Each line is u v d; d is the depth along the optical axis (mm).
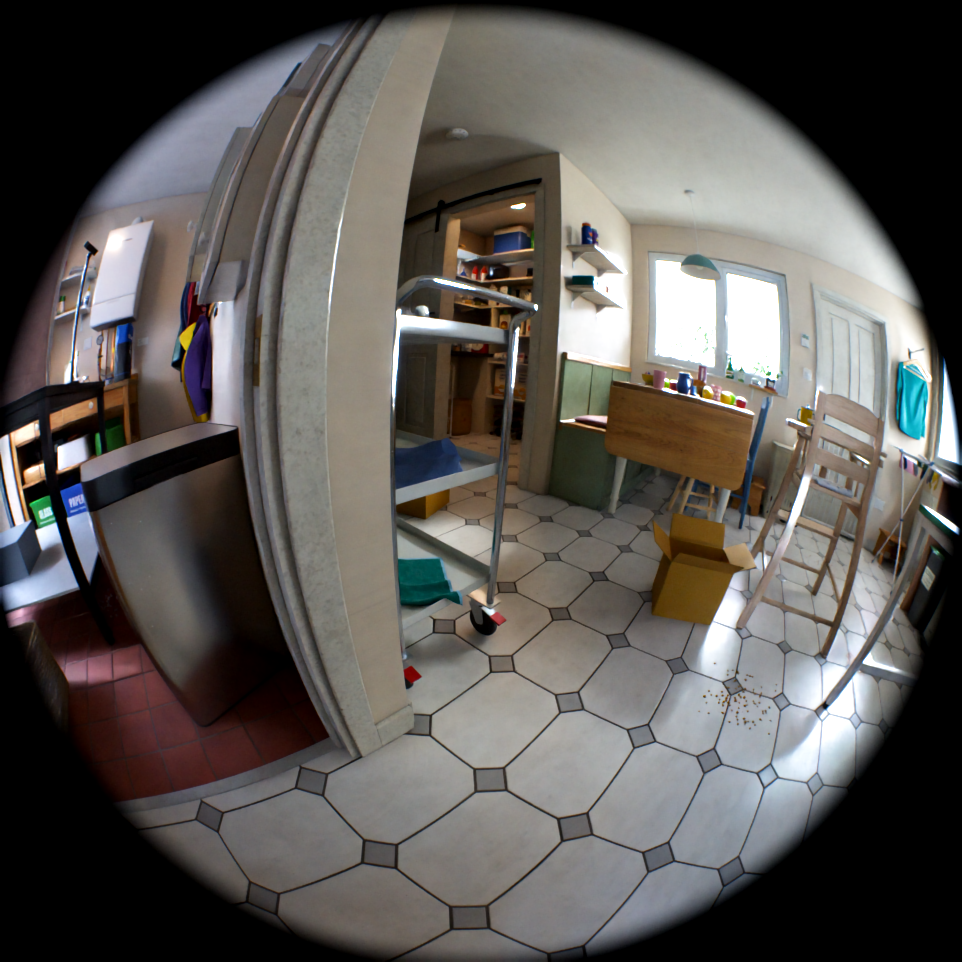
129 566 367
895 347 733
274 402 332
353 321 372
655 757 554
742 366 2101
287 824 336
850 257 714
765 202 949
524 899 232
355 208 306
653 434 1616
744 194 1019
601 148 1211
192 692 479
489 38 323
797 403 1797
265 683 712
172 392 1717
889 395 948
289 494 363
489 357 3541
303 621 427
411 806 467
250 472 363
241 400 341
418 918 176
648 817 387
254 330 312
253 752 490
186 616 499
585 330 2085
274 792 407
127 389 1137
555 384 1966
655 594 1157
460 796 506
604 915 149
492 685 838
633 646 965
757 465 2198
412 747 627
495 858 346
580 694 798
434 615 1108
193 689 484
